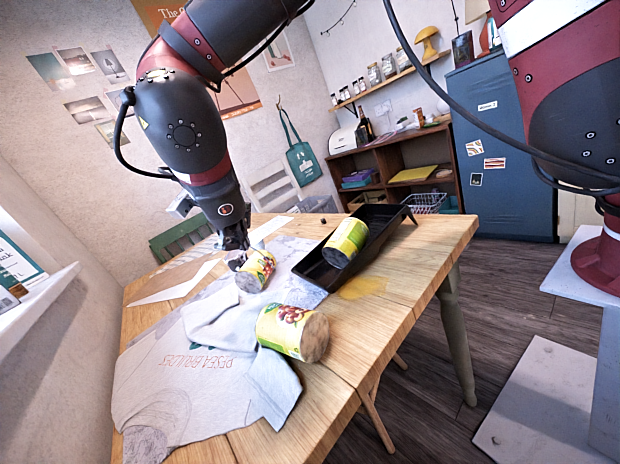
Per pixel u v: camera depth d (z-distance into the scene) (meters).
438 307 1.230
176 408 0.393
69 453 0.354
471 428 0.782
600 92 0.196
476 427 0.779
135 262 1.355
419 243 0.526
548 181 0.317
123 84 1.262
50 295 0.514
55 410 0.384
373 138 1.960
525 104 0.248
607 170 0.224
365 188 1.974
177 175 0.326
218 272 0.859
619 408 0.531
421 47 1.478
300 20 1.887
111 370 0.619
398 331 0.363
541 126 0.242
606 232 0.406
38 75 1.080
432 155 1.763
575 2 0.181
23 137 1.068
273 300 0.551
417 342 1.112
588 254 0.462
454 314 0.642
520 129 1.096
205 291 0.753
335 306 0.459
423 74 0.245
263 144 1.777
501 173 1.240
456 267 0.592
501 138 0.240
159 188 1.397
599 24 0.179
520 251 1.332
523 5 0.201
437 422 0.830
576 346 0.859
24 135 1.069
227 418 0.343
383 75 1.723
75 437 0.383
